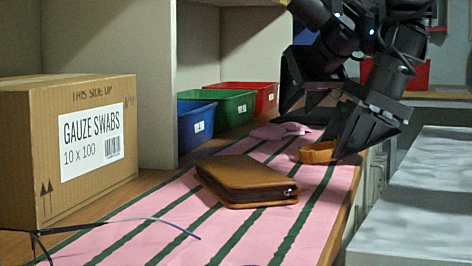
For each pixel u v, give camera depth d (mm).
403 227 499
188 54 1404
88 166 617
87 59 802
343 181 721
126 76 706
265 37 1606
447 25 2643
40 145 525
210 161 715
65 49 809
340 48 900
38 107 519
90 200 625
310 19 889
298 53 976
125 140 710
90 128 619
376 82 805
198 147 965
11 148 518
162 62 772
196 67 1463
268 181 612
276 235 520
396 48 793
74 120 584
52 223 549
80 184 602
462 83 2817
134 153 738
